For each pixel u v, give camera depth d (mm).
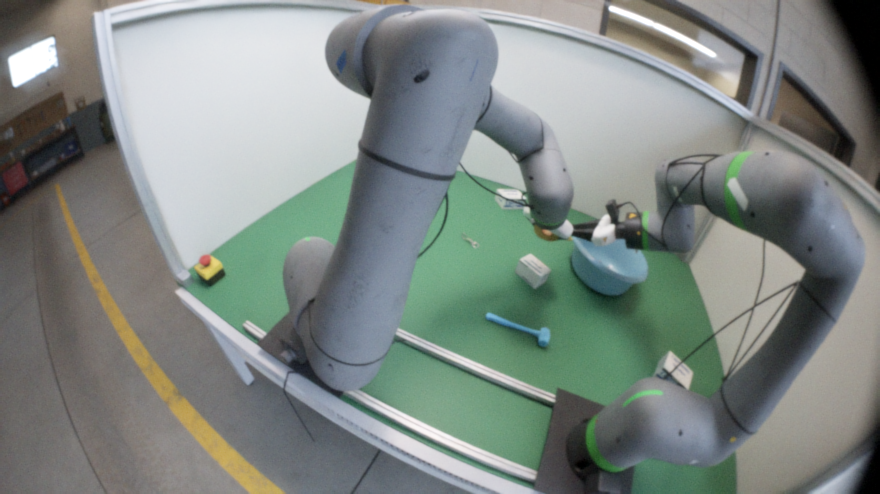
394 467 1089
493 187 1401
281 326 716
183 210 799
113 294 1673
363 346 370
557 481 443
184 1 464
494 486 473
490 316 779
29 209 2876
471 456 509
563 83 1002
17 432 715
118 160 3993
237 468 1018
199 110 709
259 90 869
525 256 914
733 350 571
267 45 800
